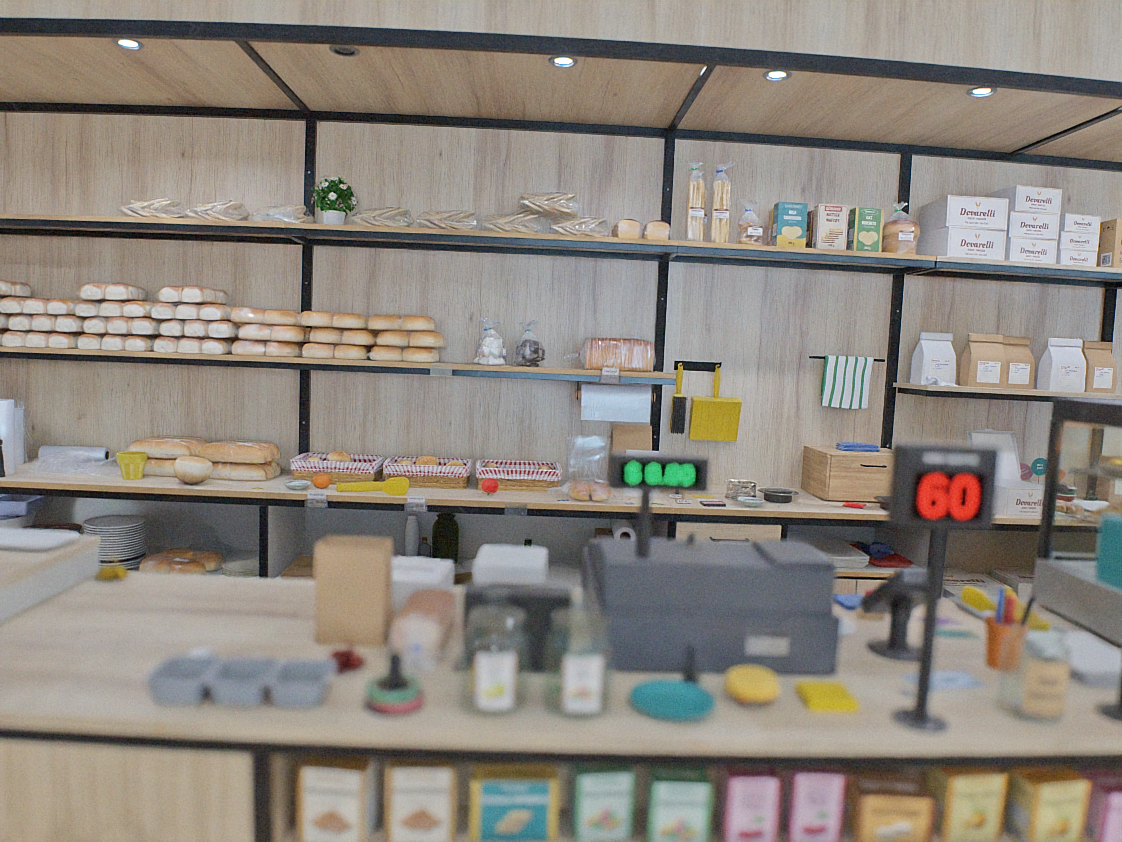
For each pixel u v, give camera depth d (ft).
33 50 8.023
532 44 7.630
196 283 10.240
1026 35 7.796
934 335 10.209
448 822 3.745
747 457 10.696
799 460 10.725
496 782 3.758
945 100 8.510
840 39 7.738
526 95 9.121
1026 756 3.601
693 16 7.671
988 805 3.895
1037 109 8.582
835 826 3.818
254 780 3.480
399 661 3.656
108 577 5.258
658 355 10.448
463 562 10.247
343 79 8.782
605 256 10.227
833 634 4.208
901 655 4.539
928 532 9.309
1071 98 8.154
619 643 4.170
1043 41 7.807
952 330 10.643
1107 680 4.171
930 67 7.779
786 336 10.571
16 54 8.142
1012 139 9.764
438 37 7.593
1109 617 4.864
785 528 9.089
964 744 3.542
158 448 9.422
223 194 10.153
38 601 4.797
